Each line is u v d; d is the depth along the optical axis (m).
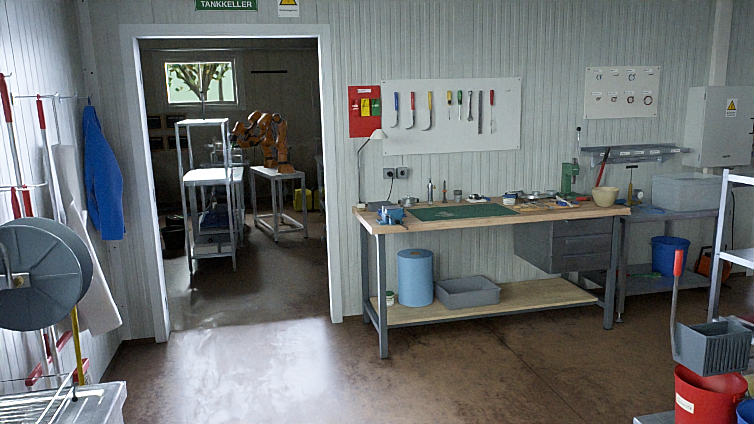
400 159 3.950
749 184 2.561
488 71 3.960
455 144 3.995
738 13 4.311
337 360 3.504
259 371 3.386
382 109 3.826
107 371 3.380
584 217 3.566
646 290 3.951
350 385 3.192
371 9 3.695
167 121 8.485
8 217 2.223
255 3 3.525
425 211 3.673
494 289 3.821
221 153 8.392
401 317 3.665
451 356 3.516
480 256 4.251
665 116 4.355
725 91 4.210
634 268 4.424
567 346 3.609
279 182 7.371
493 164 4.118
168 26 3.437
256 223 7.334
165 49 8.179
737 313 4.058
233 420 2.869
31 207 2.186
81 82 3.291
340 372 3.348
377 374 3.312
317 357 3.552
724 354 2.219
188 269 5.512
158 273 3.737
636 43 4.172
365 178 3.924
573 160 3.990
